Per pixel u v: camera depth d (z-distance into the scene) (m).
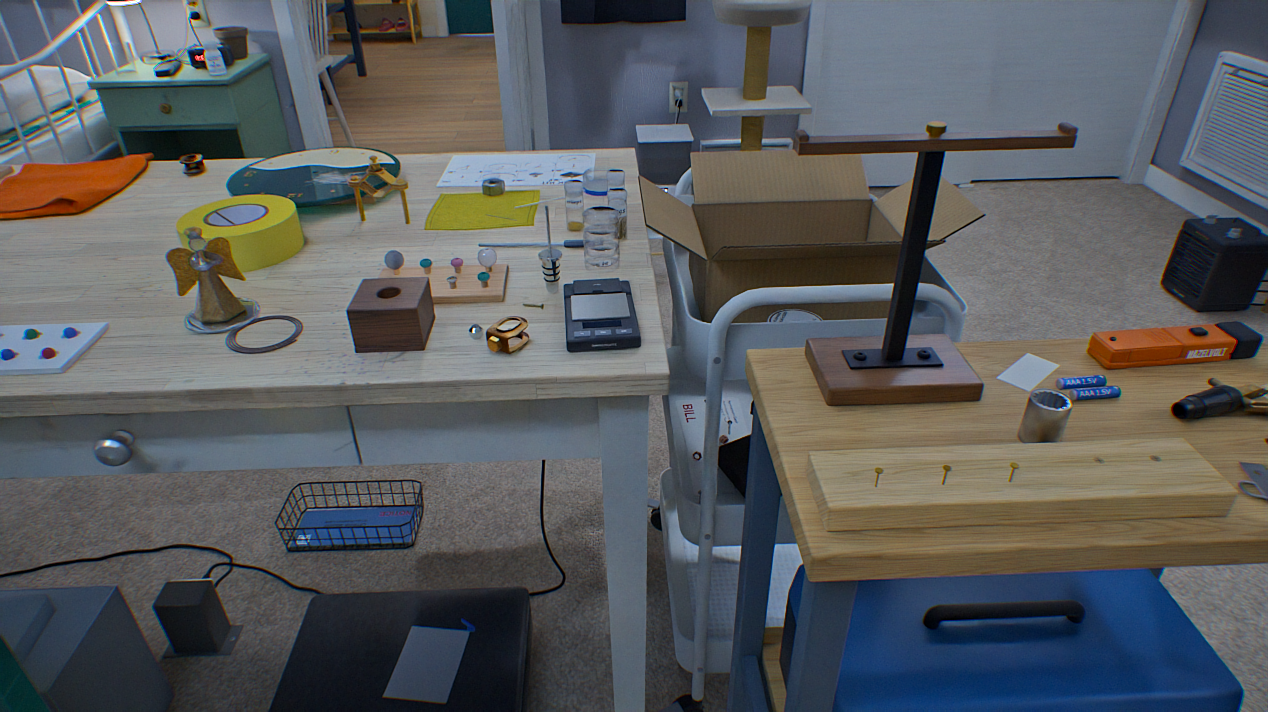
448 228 1.064
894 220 1.068
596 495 1.725
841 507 0.565
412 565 1.562
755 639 0.970
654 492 1.730
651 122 3.078
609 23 2.881
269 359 0.791
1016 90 3.117
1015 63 3.061
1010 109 3.156
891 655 0.781
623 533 0.898
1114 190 3.218
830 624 0.612
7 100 2.235
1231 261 2.257
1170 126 3.116
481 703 1.192
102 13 2.800
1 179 1.265
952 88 3.066
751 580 0.914
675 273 1.039
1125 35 3.021
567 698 1.308
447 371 0.767
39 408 0.753
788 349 0.791
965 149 0.622
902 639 0.797
